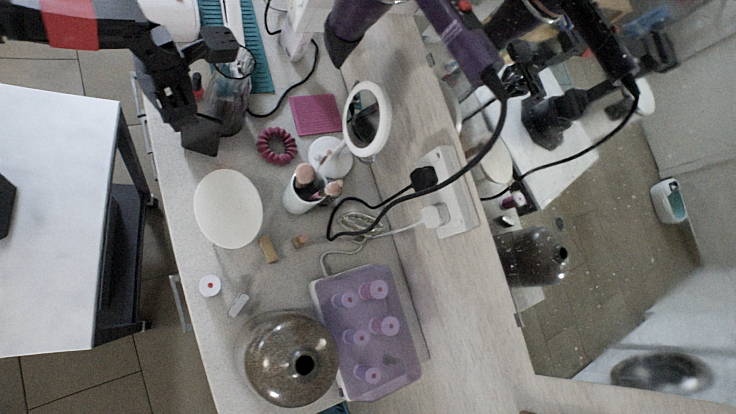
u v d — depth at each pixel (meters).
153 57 0.415
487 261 0.608
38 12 0.321
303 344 0.518
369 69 0.789
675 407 0.388
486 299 0.627
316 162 0.787
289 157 0.756
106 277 0.995
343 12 0.451
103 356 1.158
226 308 0.655
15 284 0.559
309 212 0.771
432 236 0.723
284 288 0.711
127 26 0.369
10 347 0.539
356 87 0.656
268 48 0.819
